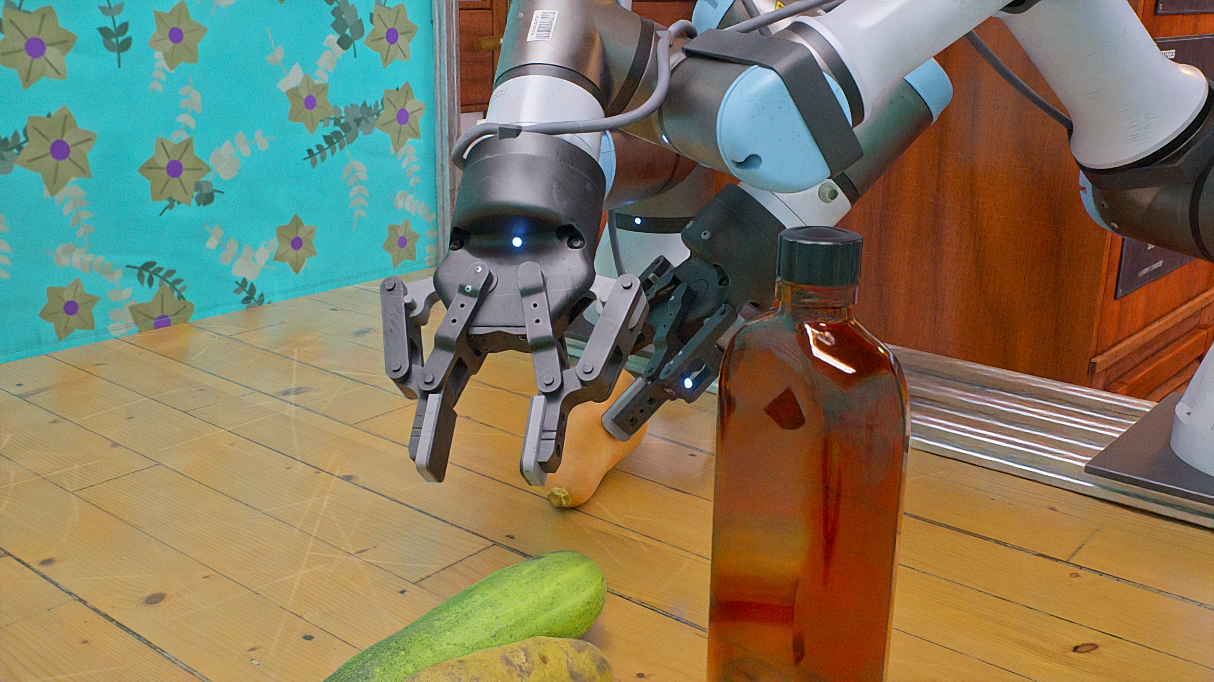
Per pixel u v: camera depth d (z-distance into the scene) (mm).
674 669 556
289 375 949
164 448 800
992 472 787
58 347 997
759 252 737
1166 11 1414
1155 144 752
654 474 774
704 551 671
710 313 735
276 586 624
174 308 1073
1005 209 1495
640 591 626
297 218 1156
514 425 853
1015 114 1462
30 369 951
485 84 1500
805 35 595
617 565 653
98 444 805
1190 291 1744
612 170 846
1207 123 754
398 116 1228
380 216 1235
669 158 918
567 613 542
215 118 1068
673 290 777
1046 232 1467
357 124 1189
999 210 1500
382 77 1202
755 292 744
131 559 650
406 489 744
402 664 490
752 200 740
